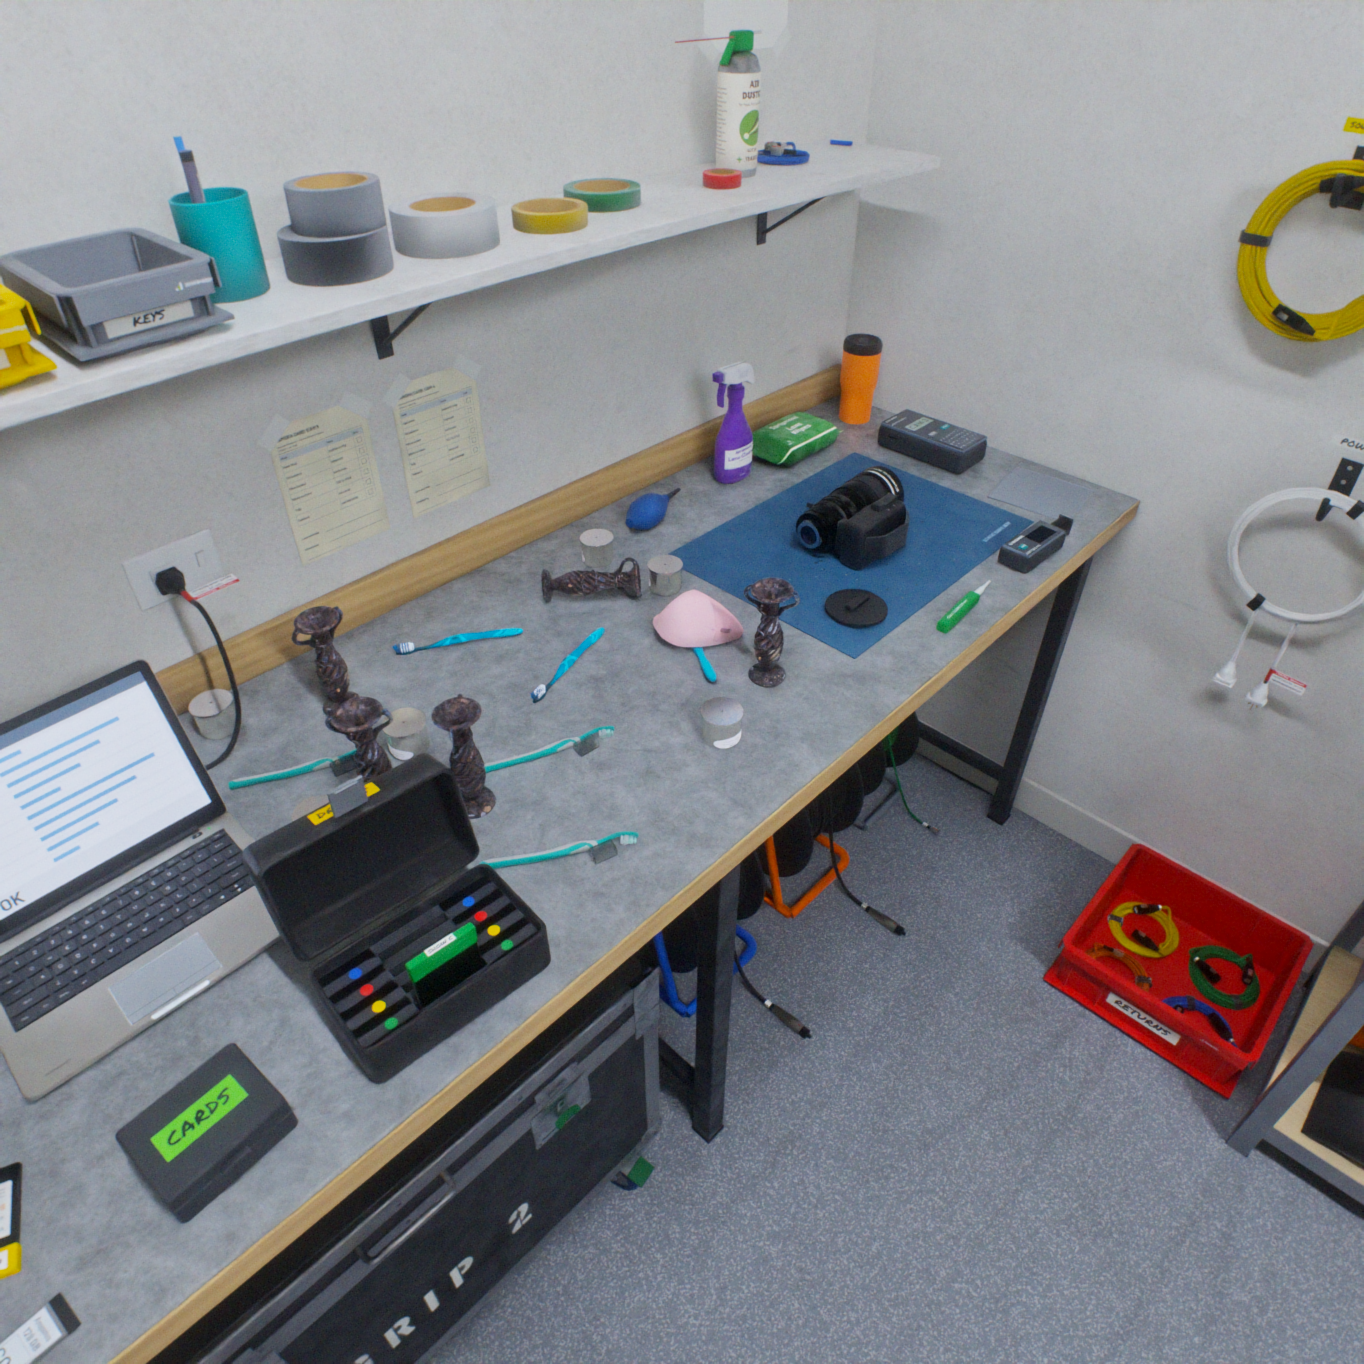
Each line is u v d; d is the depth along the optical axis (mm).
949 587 1522
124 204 976
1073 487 1792
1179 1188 1632
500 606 1478
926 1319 1478
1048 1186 1640
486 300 1367
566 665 1343
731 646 1399
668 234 1244
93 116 918
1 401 783
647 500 1635
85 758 1010
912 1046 1856
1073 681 2078
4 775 959
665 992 1929
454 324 1346
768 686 1322
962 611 1442
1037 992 1948
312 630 1178
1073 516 1704
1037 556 1549
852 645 1397
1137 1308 1483
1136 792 2093
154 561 1168
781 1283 1523
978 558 1587
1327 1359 1414
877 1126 1730
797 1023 1874
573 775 1189
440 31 1137
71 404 815
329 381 1244
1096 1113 1744
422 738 1201
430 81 1157
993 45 1582
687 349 1728
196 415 1135
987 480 1813
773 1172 1666
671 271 1610
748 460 1792
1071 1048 1849
